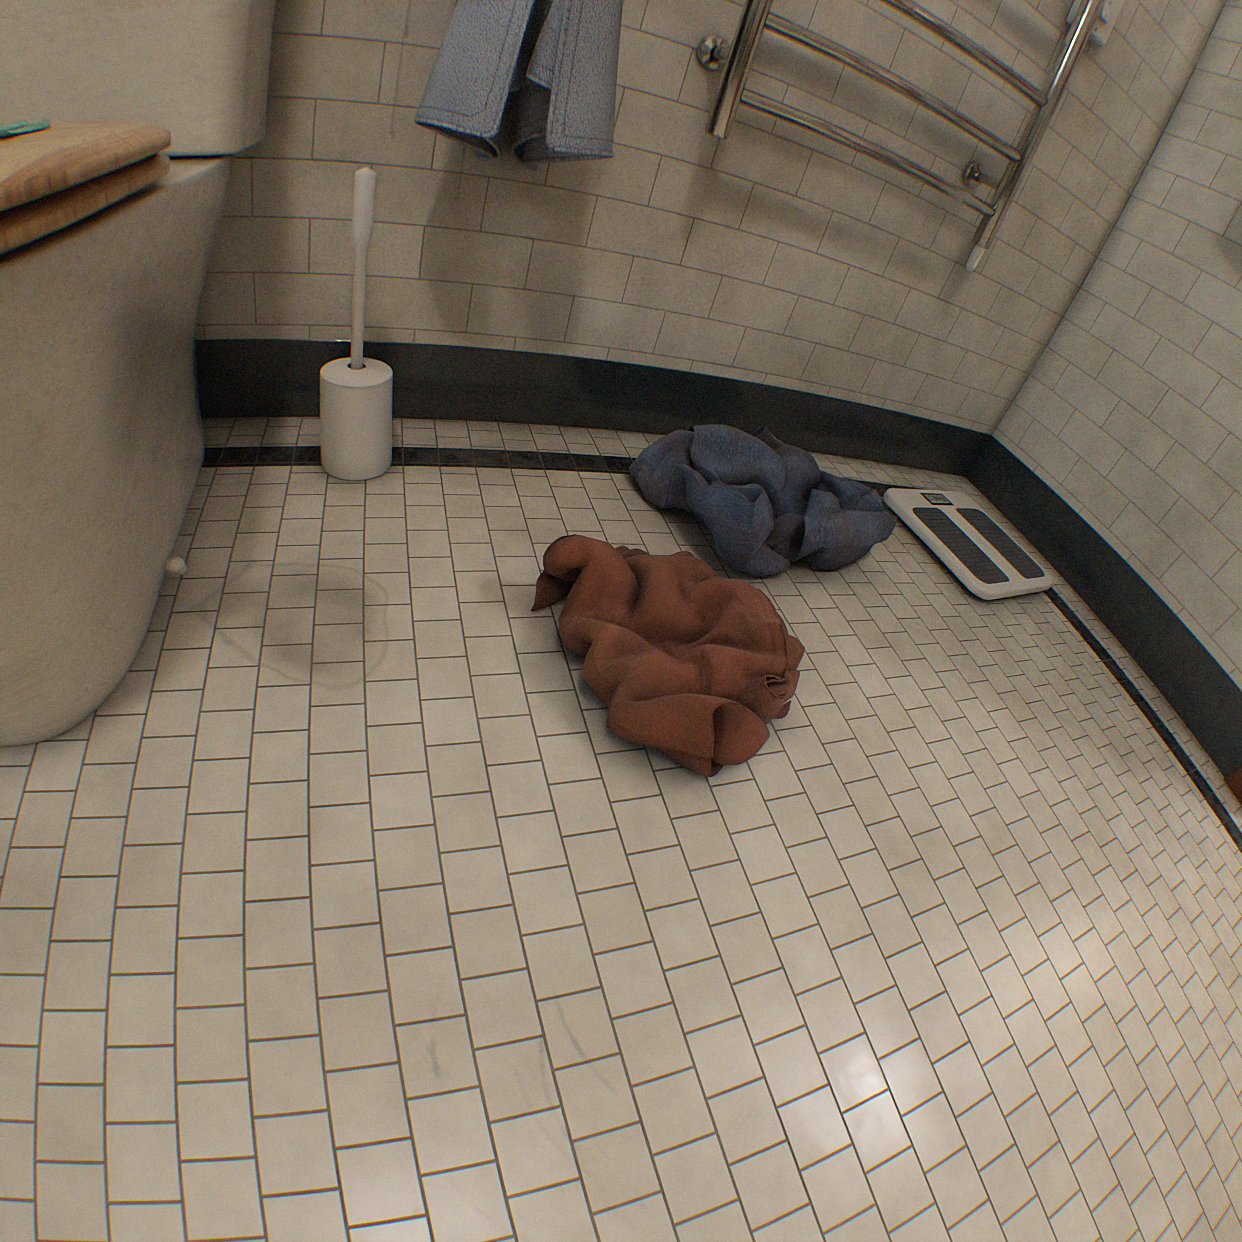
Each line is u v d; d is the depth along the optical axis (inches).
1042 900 22.06
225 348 28.86
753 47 21.31
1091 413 41.05
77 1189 8.84
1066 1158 14.27
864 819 23.20
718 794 22.52
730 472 34.14
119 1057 11.46
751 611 24.38
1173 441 34.86
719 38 23.24
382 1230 10.69
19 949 12.15
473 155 25.65
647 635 25.66
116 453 16.25
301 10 18.19
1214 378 31.10
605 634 22.51
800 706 26.81
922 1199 13.23
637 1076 14.96
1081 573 43.38
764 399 42.00
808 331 38.57
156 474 21.20
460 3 17.02
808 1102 15.15
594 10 17.16
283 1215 10.26
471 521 30.24
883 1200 13.17
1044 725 30.47
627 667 22.33
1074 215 34.66
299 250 26.56
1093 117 28.63
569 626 23.32
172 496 23.58
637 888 19.17
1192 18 22.42
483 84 18.77
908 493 43.87
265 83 18.59
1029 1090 16.05
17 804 14.80
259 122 19.22
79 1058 11.02
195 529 25.17
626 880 19.28
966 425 49.16
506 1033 15.07
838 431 46.03
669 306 34.97
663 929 18.35
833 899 20.37
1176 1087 16.32
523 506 32.16
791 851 21.45
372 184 21.33
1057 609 40.81
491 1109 13.52
